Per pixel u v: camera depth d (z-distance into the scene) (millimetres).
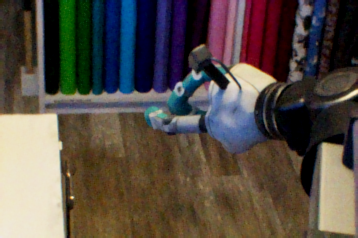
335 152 784
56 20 3066
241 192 2922
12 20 3830
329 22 3213
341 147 791
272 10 3159
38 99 3313
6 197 1219
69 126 3177
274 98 931
